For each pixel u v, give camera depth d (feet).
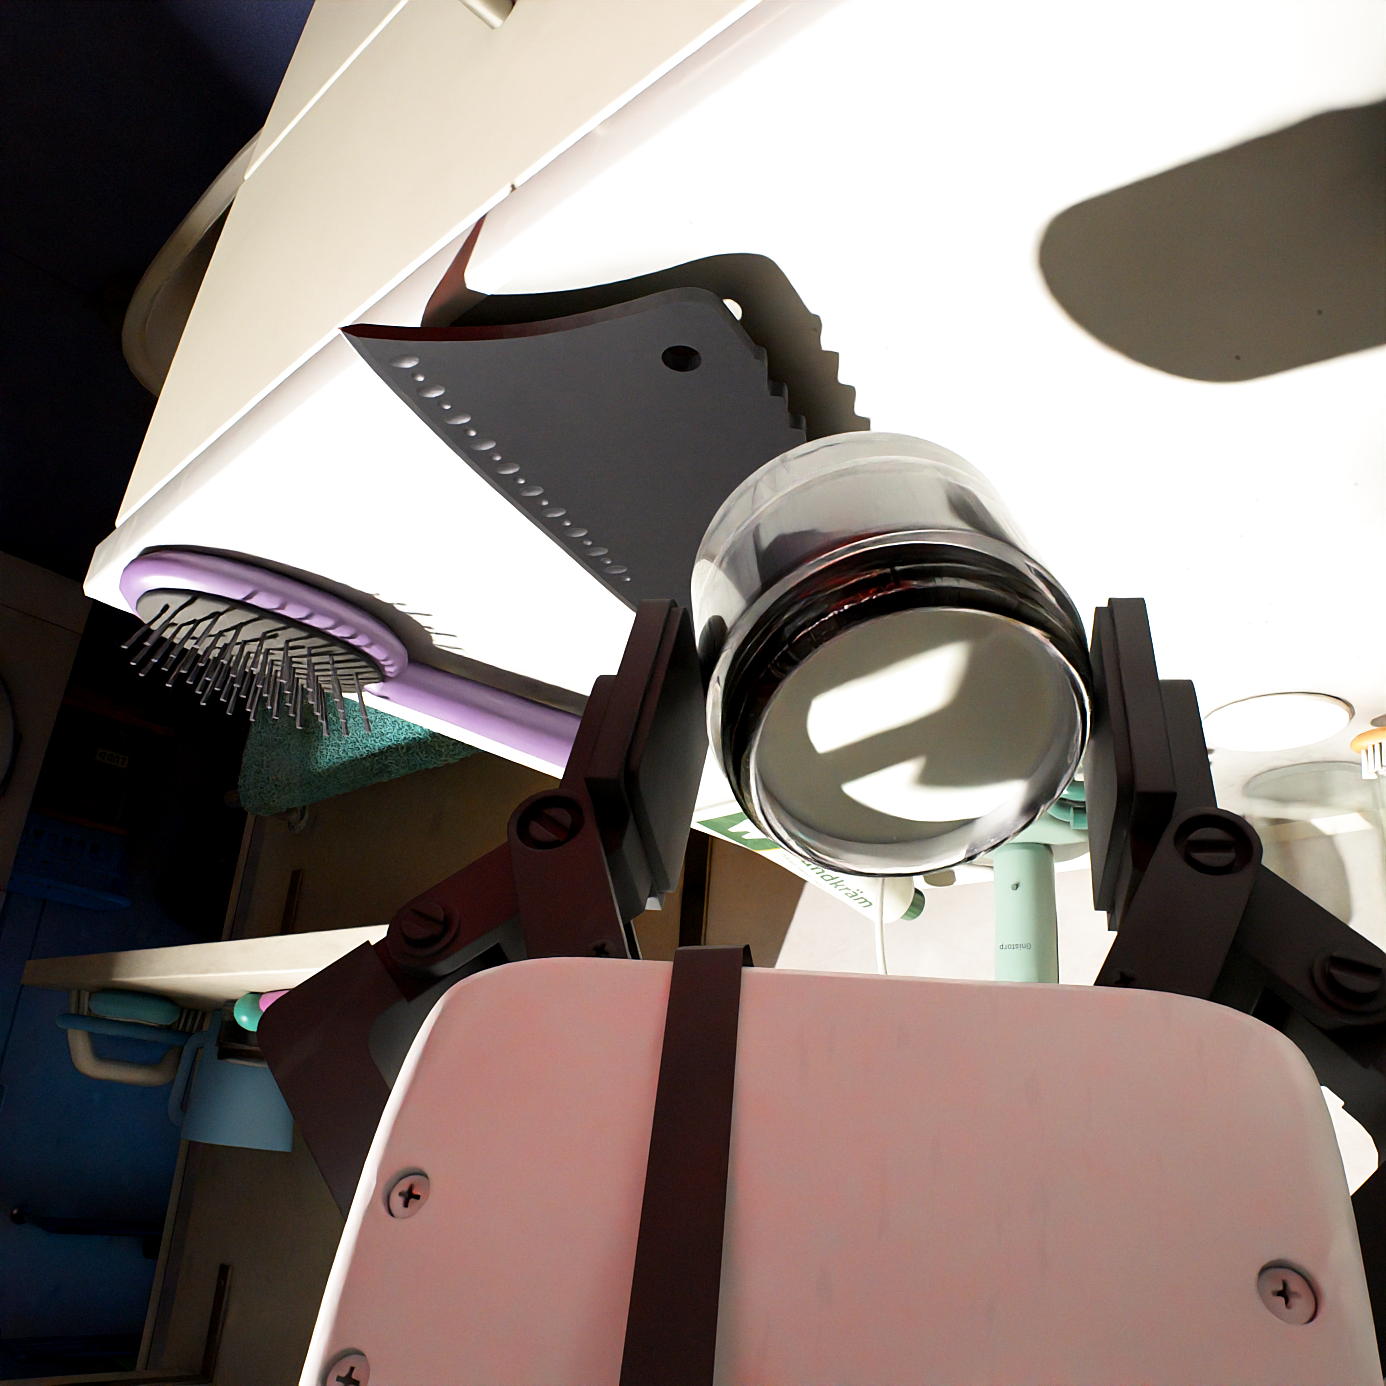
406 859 3.579
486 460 0.872
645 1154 0.336
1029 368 0.778
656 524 0.944
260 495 1.022
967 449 0.877
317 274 1.045
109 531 6.888
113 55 3.600
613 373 0.760
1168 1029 0.344
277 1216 3.411
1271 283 0.674
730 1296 0.297
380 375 0.784
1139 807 0.439
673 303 0.690
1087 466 0.882
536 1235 0.322
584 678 1.377
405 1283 0.320
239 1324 3.357
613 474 0.878
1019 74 0.556
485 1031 0.386
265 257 1.232
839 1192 0.316
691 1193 0.317
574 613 1.210
